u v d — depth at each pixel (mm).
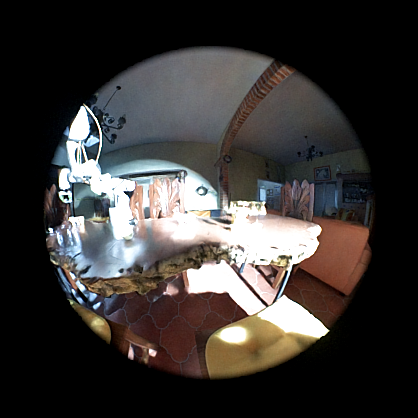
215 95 805
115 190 493
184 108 1075
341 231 303
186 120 1436
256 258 241
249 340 88
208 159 2582
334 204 1416
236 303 548
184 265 219
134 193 866
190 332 293
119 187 511
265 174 3186
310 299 308
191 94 760
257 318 158
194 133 1961
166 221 605
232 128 1399
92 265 87
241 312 451
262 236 330
